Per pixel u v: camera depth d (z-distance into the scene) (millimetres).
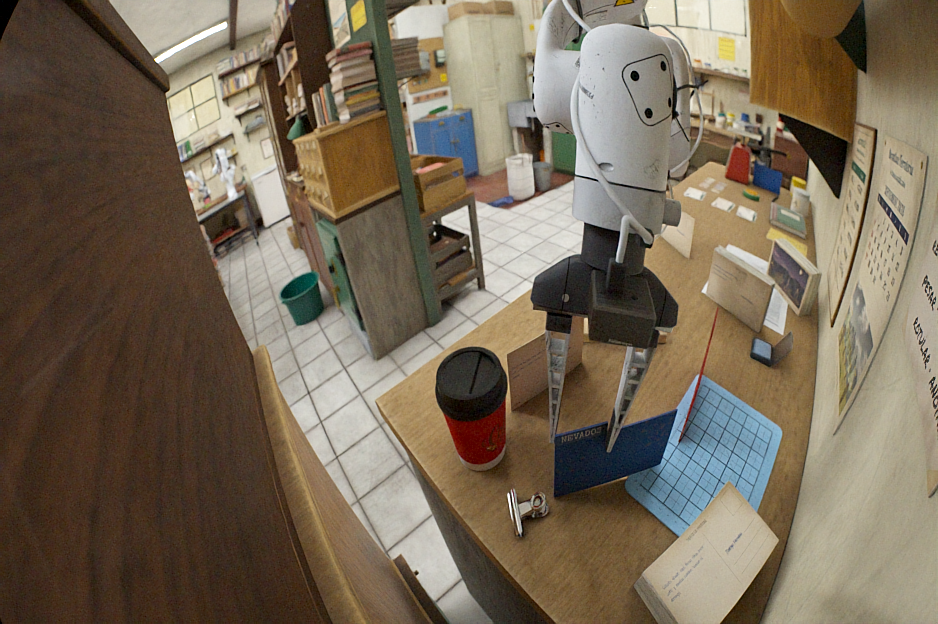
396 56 1569
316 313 2612
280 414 300
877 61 139
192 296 189
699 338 538
